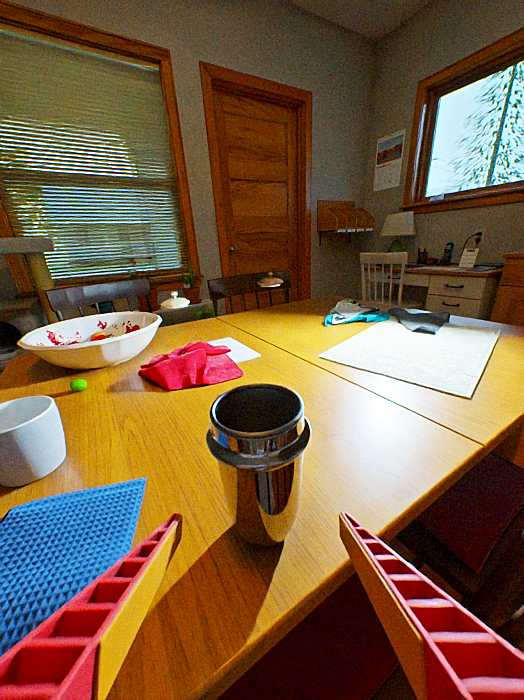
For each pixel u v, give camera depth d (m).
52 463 0.351
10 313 1.377
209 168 2.021
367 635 0.402
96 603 0.097
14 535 0.270
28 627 0.200
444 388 0.481
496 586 0.322
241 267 2.475
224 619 0.206
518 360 0.575
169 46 1.711
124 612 0.087
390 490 0.300
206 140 1.960
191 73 1.807
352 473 0.324
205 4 1.748
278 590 0.220
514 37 1.760
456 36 1.997
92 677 0.073
